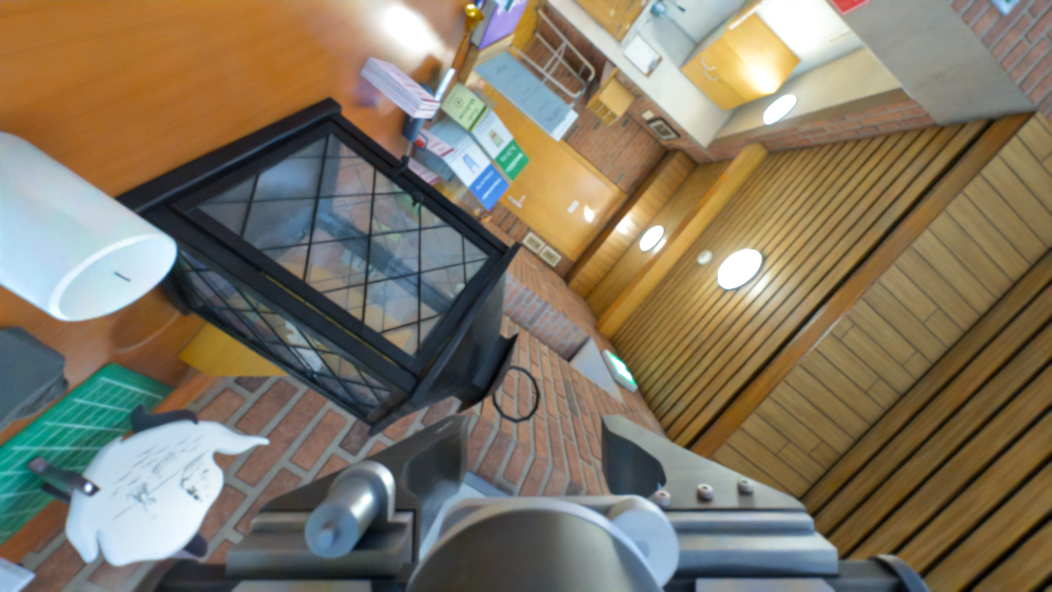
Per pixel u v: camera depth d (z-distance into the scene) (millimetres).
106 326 358
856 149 2202
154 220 286
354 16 368
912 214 1630
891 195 1786
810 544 89
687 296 2695
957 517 1311
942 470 1417
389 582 84
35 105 201
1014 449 1302
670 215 3976
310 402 804
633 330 3036
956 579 1227
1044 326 1460
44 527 512
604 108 4140
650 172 4598
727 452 1686
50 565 565
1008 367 1447
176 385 571
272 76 329
